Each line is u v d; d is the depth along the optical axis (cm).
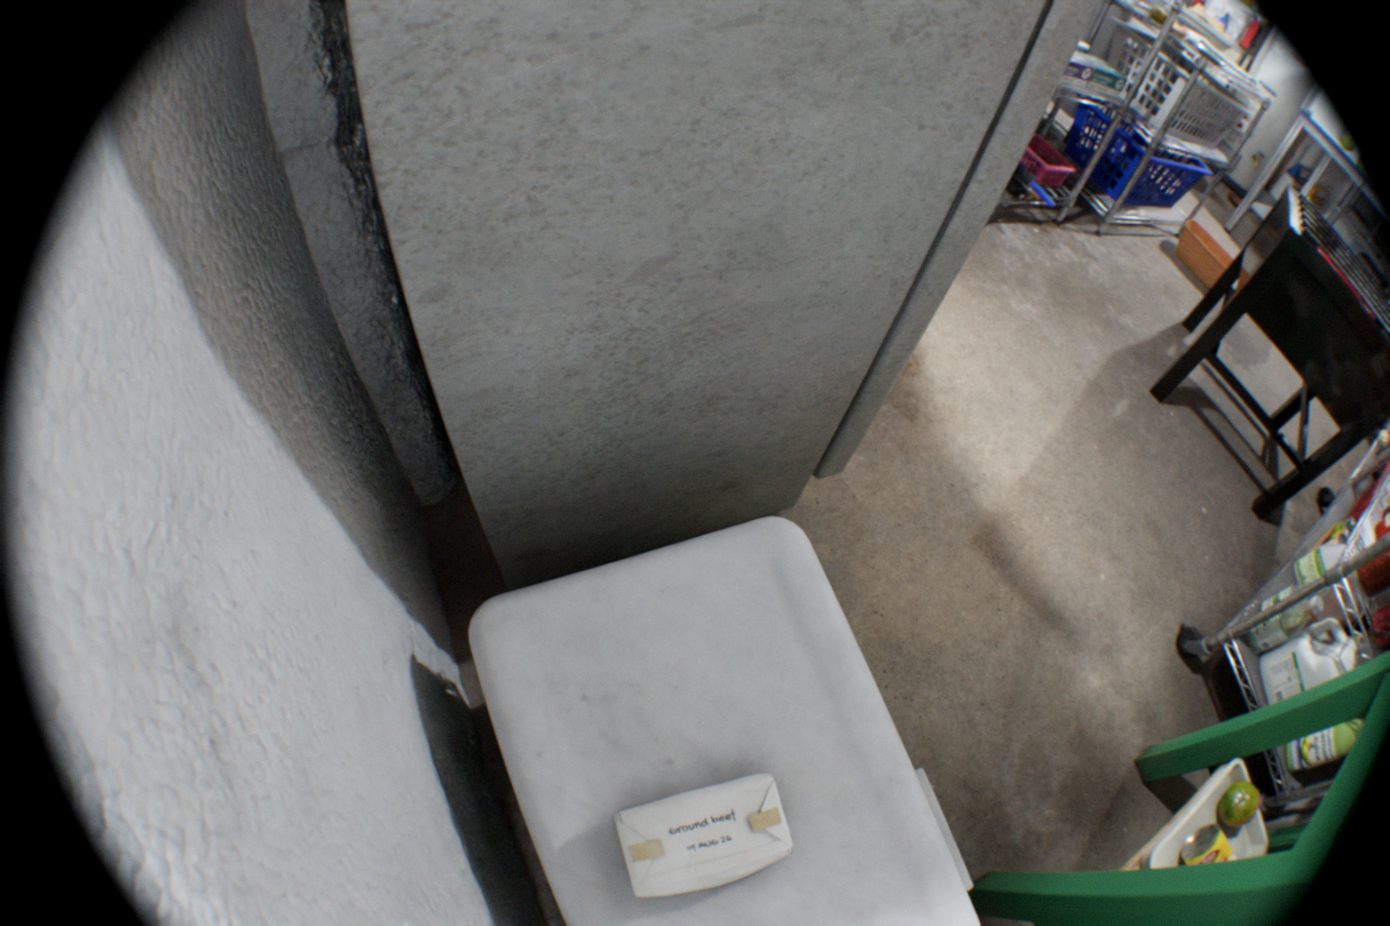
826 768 58.4
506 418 61.0
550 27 29.5
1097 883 58.4
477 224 40.4
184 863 12.9
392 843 35.2
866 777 58.4
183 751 16.0
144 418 19.0
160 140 19.9
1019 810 93.2
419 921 32.2
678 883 47.8
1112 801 95.0
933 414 132.0
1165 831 69.6
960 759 96.9
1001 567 116.3
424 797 48.5
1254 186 207.5
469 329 48.8
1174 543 127.1
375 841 32.1
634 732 57.6
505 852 71.5
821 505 116.9
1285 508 142.9
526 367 55.9
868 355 77.2
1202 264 189.5
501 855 68.6
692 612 64.4
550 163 38.5
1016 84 44.8
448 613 96.6
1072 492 128.5
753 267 55.9
